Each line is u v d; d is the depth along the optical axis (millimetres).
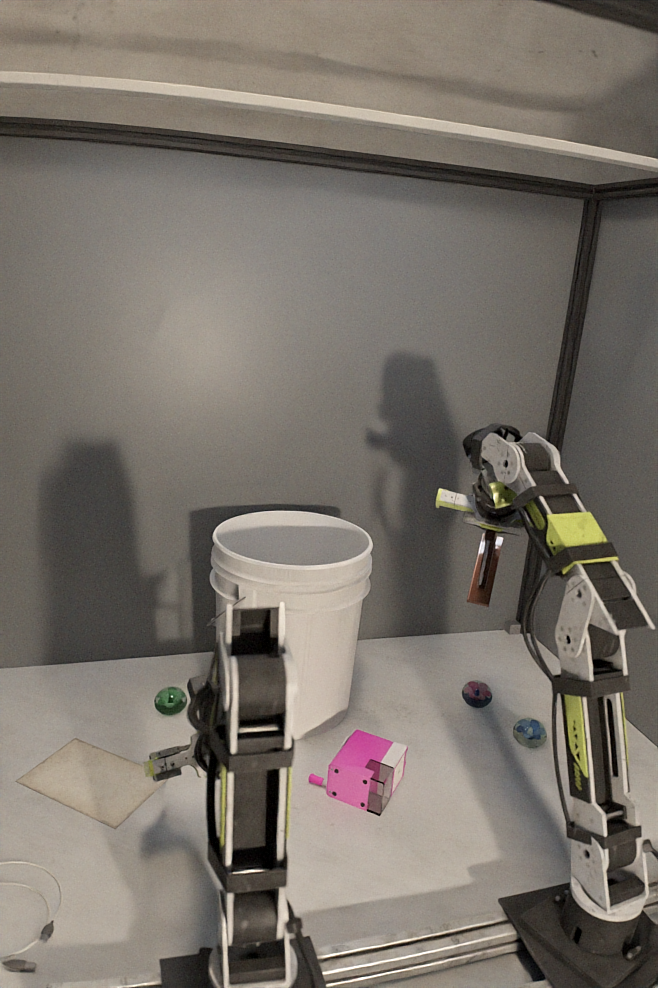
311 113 1059
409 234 1462
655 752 1379
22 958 855
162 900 974
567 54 1960
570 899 882
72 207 1279
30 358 1335
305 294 1440
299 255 1414
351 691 1507
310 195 1386
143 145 1271
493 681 1589
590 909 848
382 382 1542
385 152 1901
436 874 1056
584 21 1944
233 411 1470
